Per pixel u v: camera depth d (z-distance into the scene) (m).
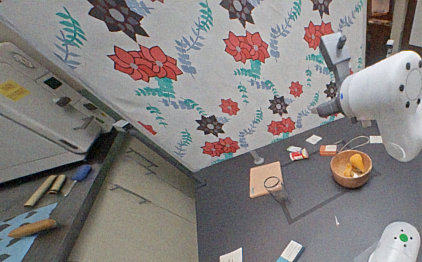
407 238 0.344
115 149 0.895
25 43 0.750
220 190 0.924
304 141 1.192
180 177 1.366
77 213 0.612
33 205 0.639
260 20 0.759
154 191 1.043
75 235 0.577
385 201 0.836
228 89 0.861
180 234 1.061
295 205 0.841
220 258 0.681
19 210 0.630
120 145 0.938
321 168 1.007
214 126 0.935
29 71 0.723
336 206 0.828
